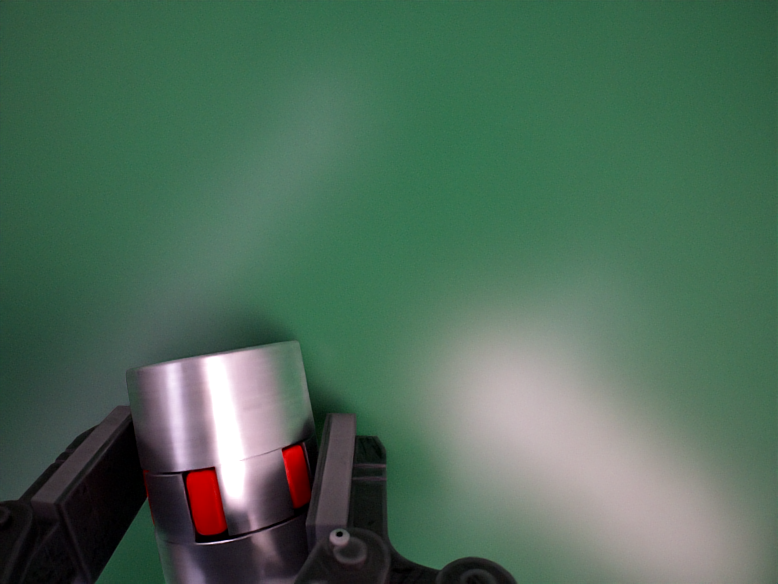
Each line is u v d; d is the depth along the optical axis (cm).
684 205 12.6
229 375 8.8
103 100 13.6
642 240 12.5
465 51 13.3
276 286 12.8
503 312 12.5
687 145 12.8
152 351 12.7
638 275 12.4
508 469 12.0
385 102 13.2
